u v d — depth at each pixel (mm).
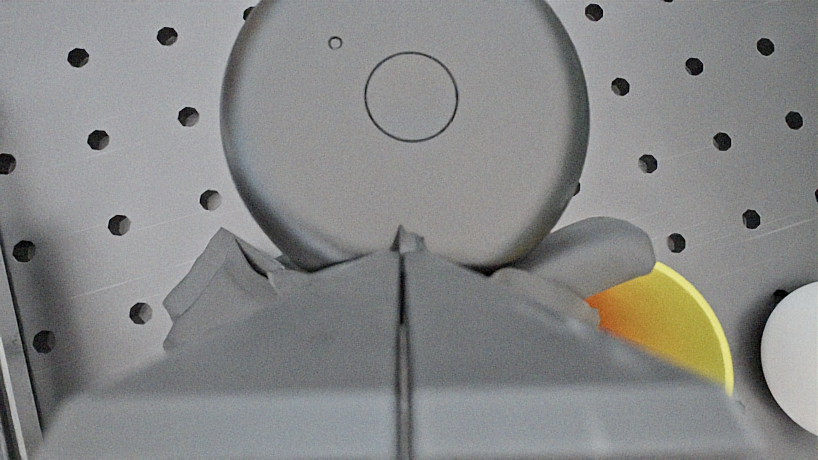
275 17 142
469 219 139
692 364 174
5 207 270
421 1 146
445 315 60
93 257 270
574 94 147
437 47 144
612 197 295
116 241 272
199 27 290
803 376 251
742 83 310
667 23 311
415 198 138
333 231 136
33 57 281
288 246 140
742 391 286
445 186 139
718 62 311
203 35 289
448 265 100
